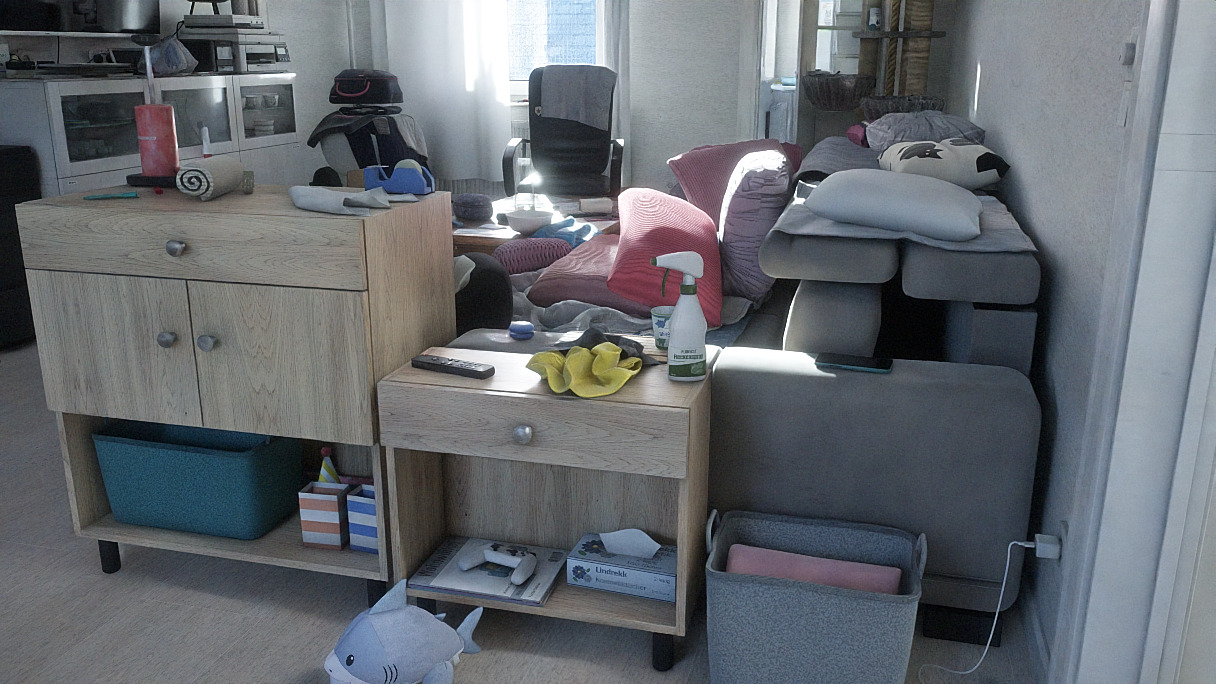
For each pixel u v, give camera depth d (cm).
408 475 201.7
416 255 209.9
